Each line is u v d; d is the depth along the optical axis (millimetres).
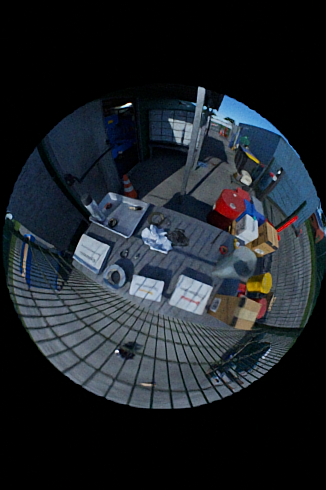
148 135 1622
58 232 761
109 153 1043
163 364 945
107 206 696
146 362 950
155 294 480
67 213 814
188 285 510
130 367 871
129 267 576
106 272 516
